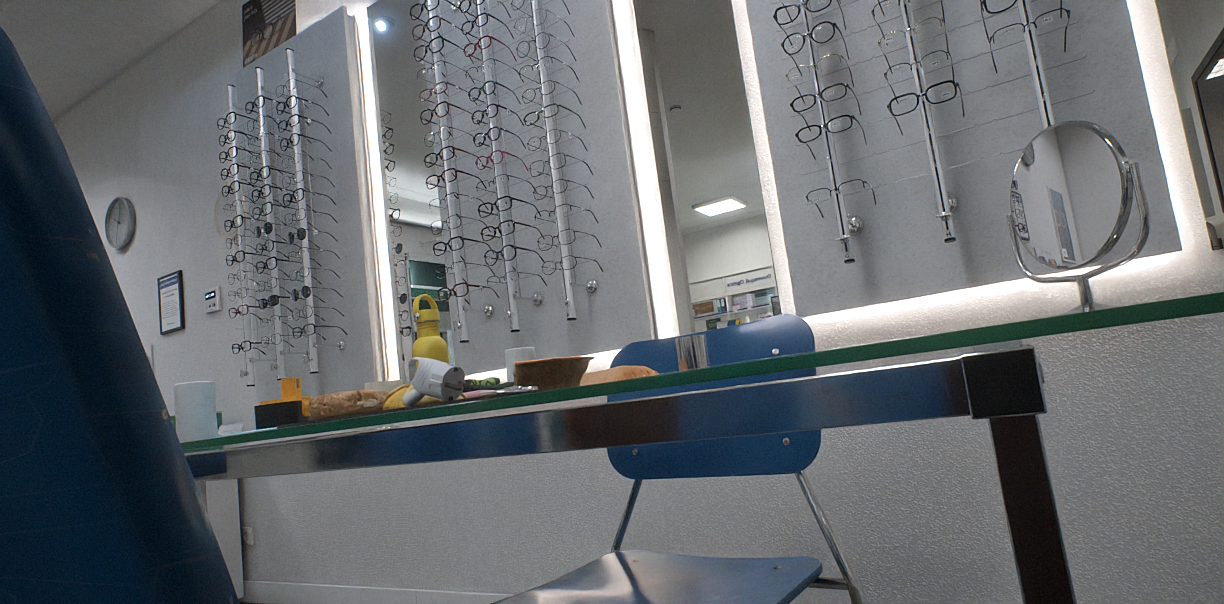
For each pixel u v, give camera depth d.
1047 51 1.468
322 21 2.815
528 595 0.981
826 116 1.569
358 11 2.837
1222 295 0.304
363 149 2.732
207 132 3.427
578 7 2.129
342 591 2.737
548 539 2.228
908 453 1.666
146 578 0.085
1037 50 1.354
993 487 1.568
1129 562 1.434
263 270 2.691
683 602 0.890
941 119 1.572
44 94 4.071
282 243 2.907
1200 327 1.389
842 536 1.741
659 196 2.057
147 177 3.734
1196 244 1.397
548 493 2.234
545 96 2.007
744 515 1.880
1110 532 1.452
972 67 1.542
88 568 0.087
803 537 1.793
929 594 1.630
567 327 2.107
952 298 1.628
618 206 2.026
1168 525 1.404
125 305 0.089
